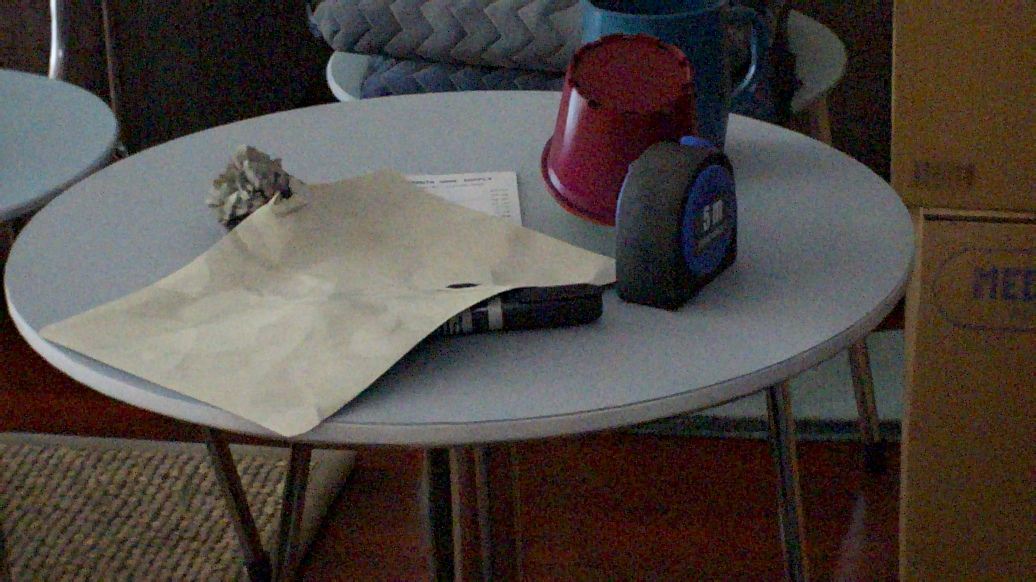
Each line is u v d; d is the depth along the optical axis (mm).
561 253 1192
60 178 1629
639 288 1126
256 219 1199
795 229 1216
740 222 1228
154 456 2250
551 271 1171
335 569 2078
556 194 1195
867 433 2193
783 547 1789
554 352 1085
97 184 1314
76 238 1239
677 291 1120
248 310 1134
